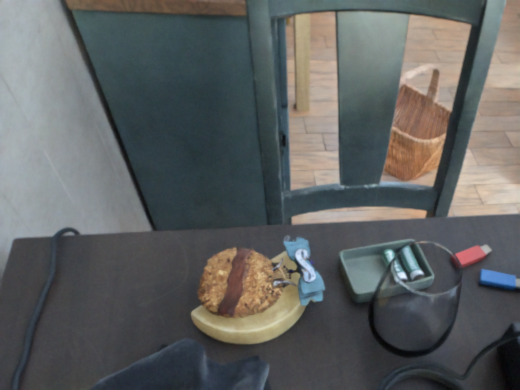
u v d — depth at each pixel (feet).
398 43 2.245
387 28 2.192
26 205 1.879
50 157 2.146
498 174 6.291
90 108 2.752
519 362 1.419
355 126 2.497
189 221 3.910
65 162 2.308
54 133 2.217
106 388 1.330
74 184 2.391
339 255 1.662
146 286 1.573
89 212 2.557
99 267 1.595
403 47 2.261
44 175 2.066
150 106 3.014
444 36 8.346
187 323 1.511
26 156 1.922
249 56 2.858
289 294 1.509
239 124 3.234
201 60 2.828
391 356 1.528
